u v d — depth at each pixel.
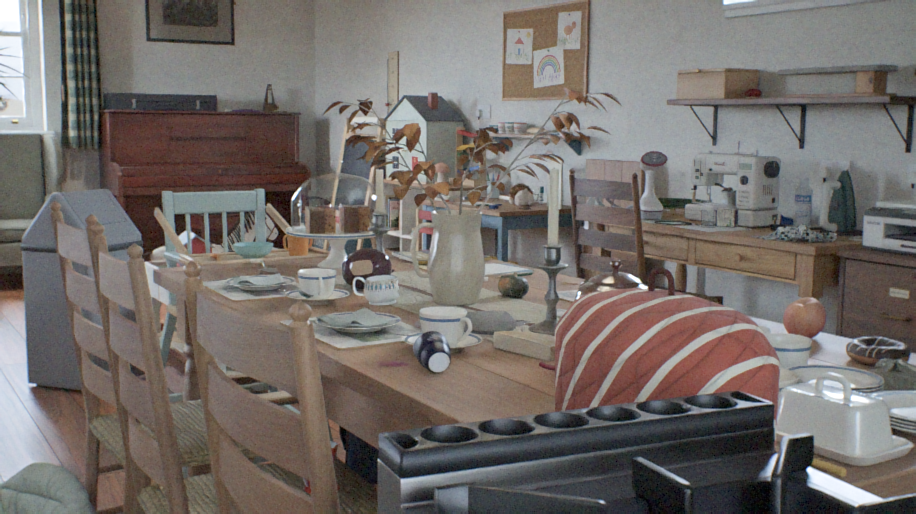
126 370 1.860
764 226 4.235
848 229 4.030
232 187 7.944
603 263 4.251
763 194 4.195
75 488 2.489
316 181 8.948
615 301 1.278
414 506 0.891
